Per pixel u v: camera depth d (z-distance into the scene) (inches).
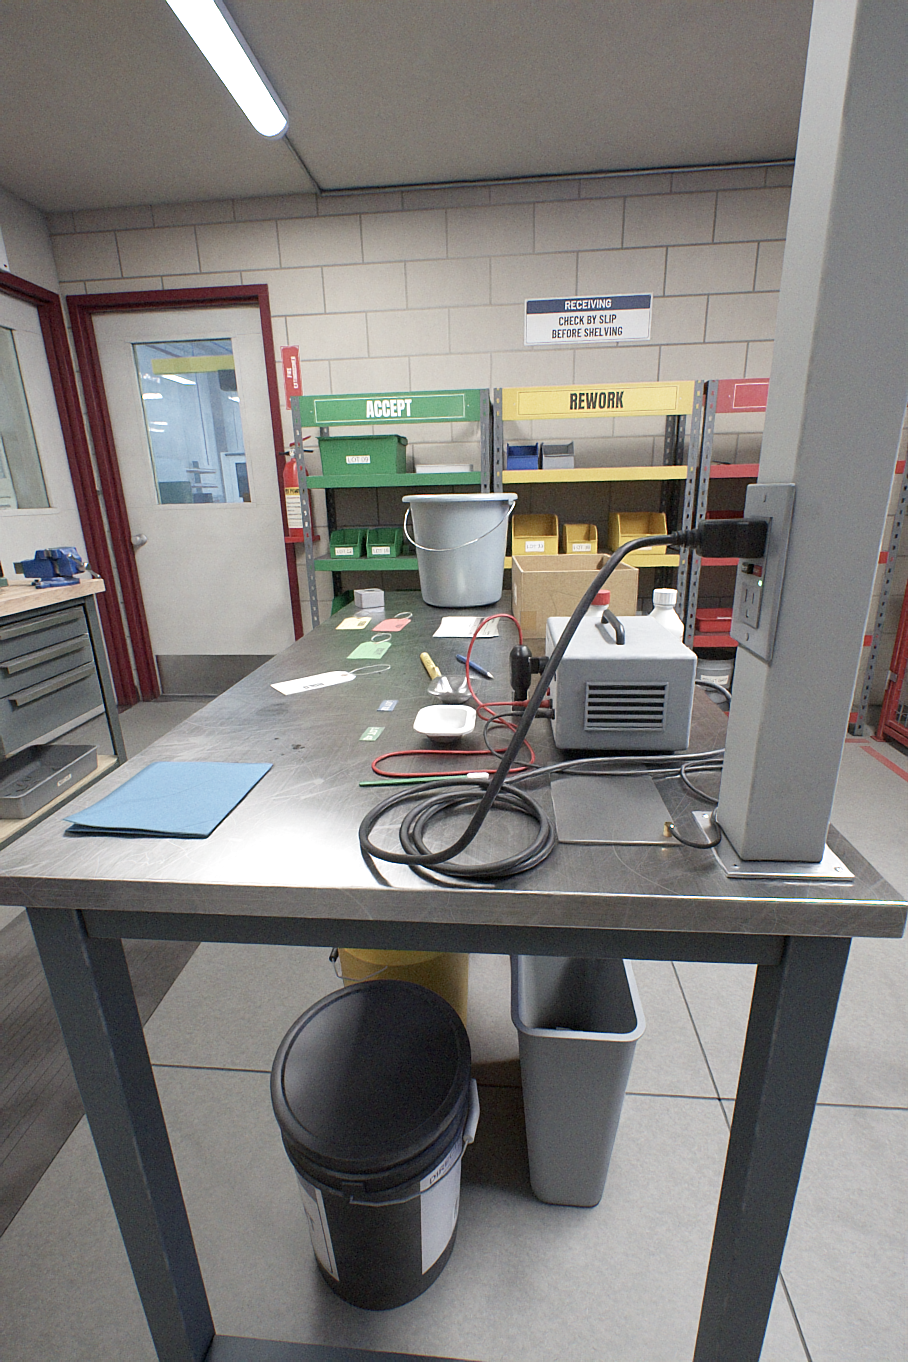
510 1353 33.40
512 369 115.62
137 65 75.94
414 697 33.29
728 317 110.06
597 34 72.75
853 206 12.80
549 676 15.05
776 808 17.18
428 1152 31.84
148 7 66.97
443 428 119.87
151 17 68.38
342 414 104.13
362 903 17.45
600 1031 44.87
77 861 18.88
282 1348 28.06
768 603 15.55
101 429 125.59
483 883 17.34
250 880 17.74
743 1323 22.93
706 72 79.90
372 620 53.87
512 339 114.06
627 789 22.30
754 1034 20.08
